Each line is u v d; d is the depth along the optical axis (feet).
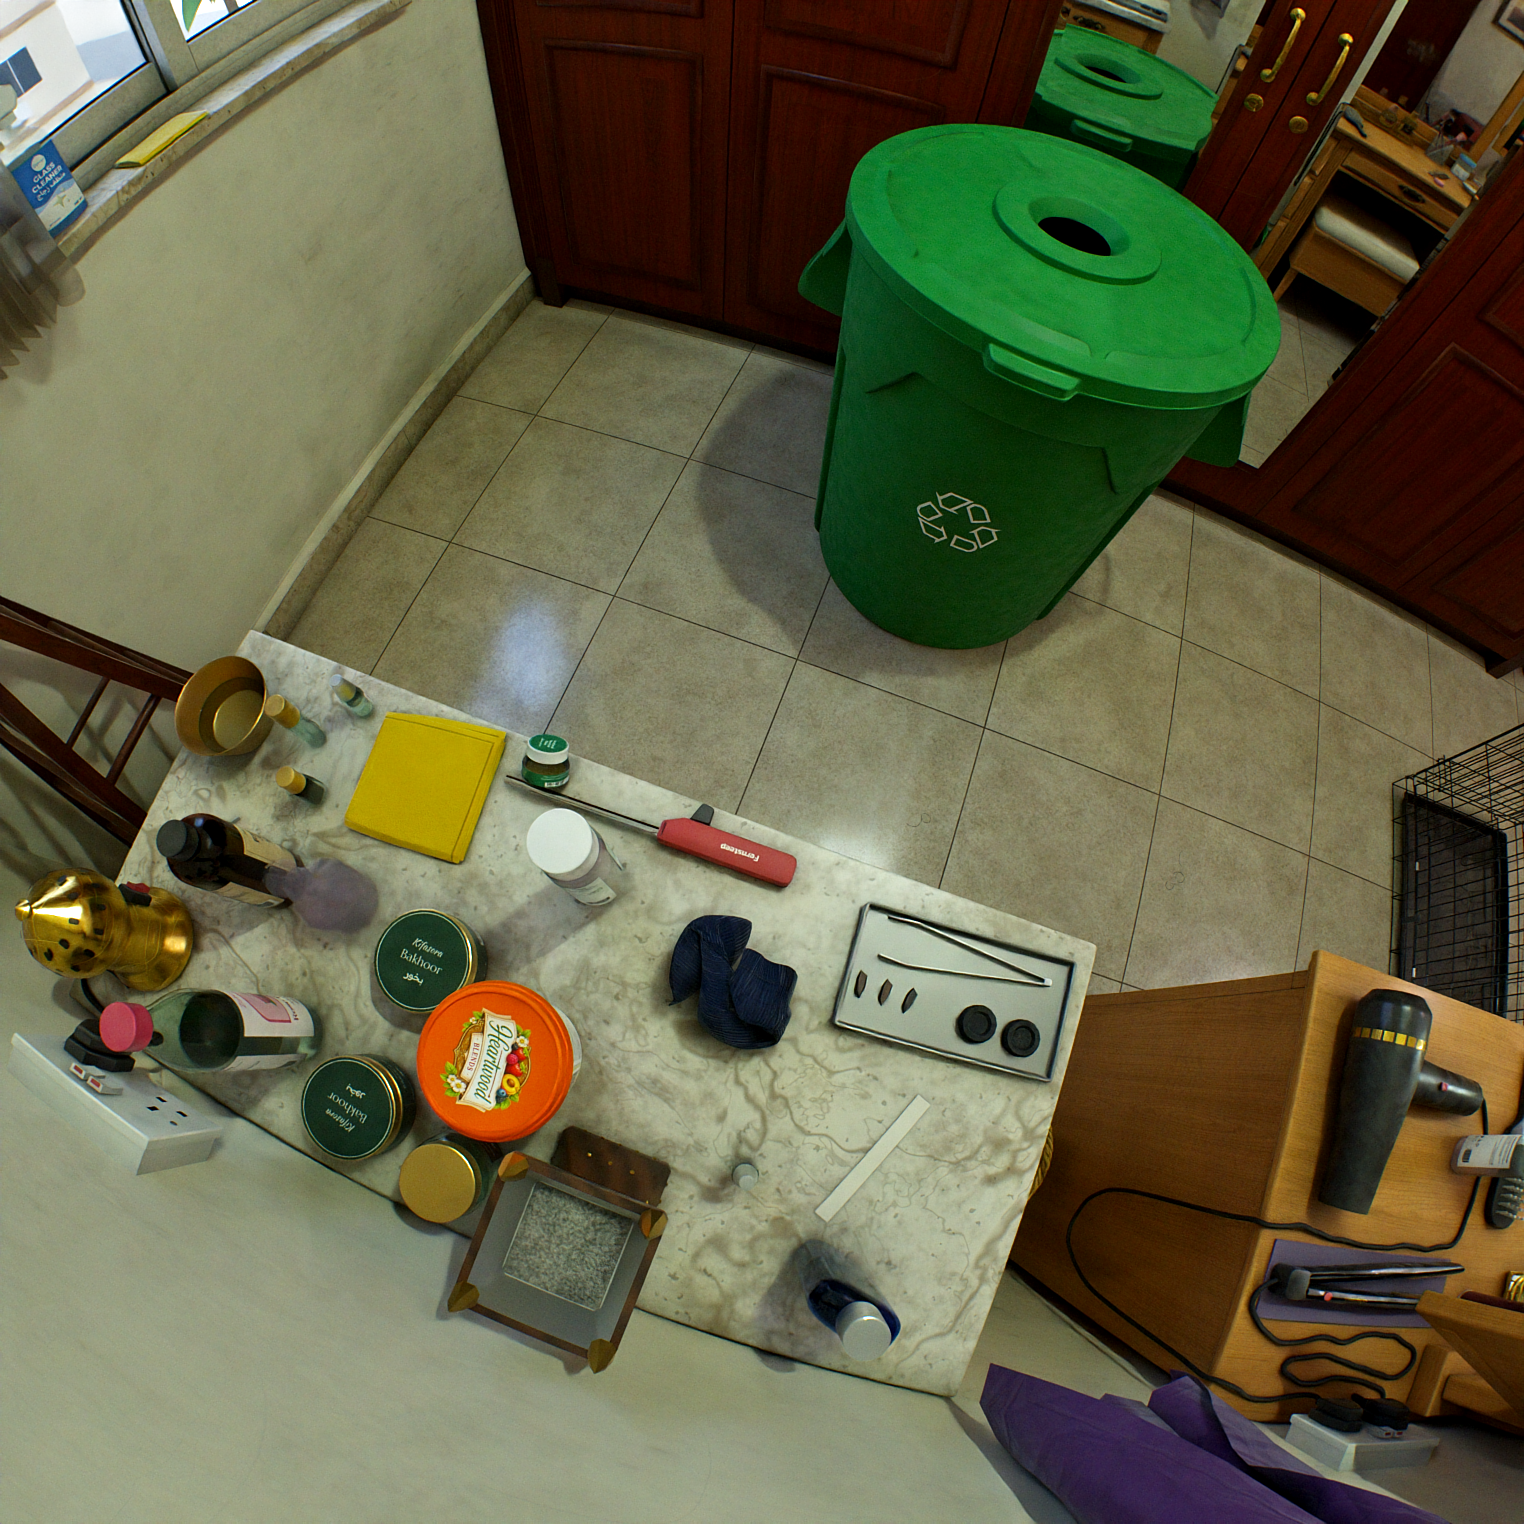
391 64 3.486
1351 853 5.132
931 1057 2.023
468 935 1.917
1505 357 3.395
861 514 4.563
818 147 4.272
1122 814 5.106
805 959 2.094
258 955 1.973
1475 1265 1.920
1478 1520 0.908
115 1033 1.181
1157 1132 2.929
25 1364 0.551
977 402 3.153
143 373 3.091
